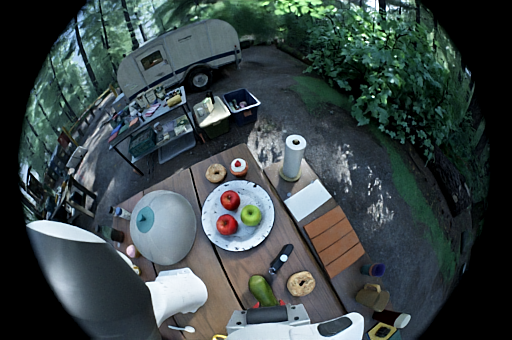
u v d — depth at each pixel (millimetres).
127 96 2206
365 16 893
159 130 1879
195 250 475
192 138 2068
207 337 267
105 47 4997
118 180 1864
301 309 116
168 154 1968
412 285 586
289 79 2924
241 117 1991
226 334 282
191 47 2192
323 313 300
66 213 1166
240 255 459
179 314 321
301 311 111
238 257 455
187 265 442
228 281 412
